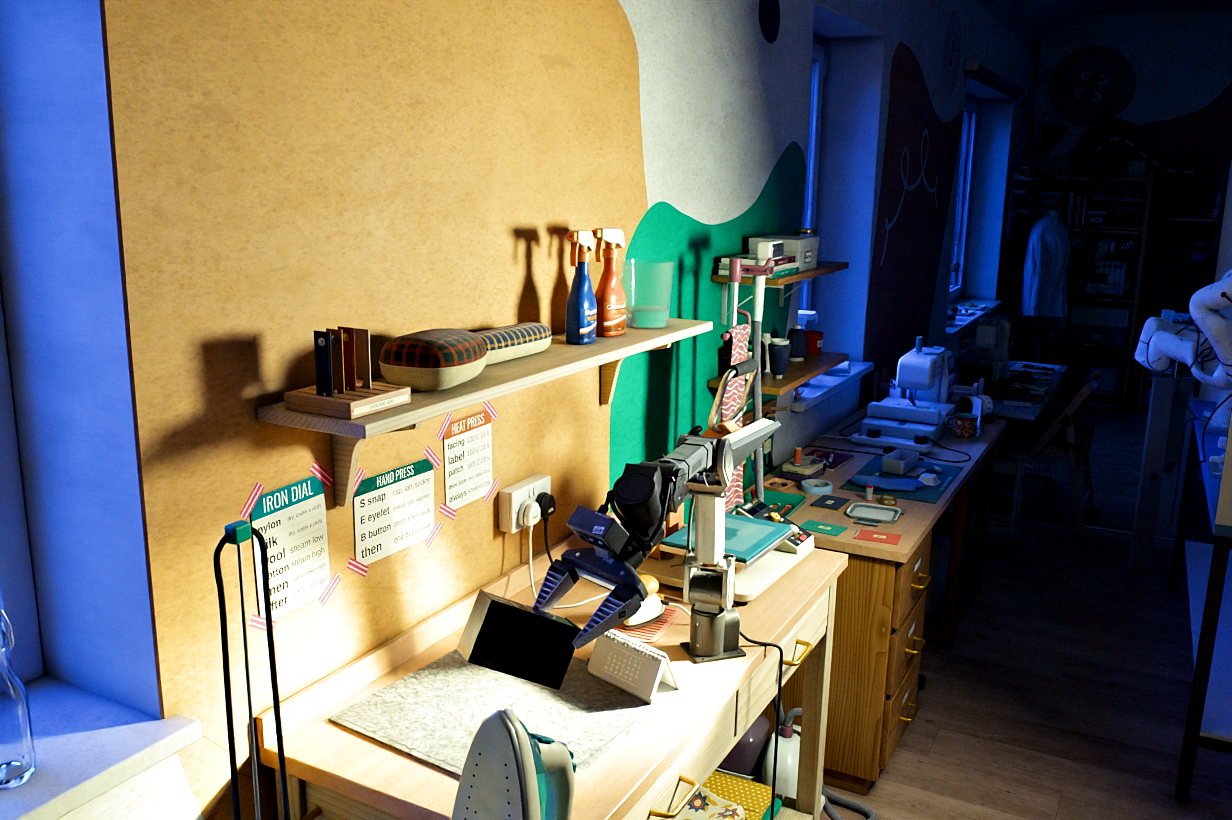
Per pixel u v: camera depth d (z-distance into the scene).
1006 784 3.062
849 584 2.890
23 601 1.495
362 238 1.663
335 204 1.601
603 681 1.799
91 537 1.422
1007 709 3.498
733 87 2.908
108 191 1.274
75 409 1.386
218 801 1.531
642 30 2.401
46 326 1.383
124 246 1.286
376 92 1.650
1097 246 7.875
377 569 1.794
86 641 1.475
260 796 1.607
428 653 1.902
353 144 1.619
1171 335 3.703
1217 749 2.904
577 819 1.421
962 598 4.202
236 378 1.470
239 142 1.424
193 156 1.360
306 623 1.654
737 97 2.941
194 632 1.456
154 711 1.428
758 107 3.090
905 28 4.490
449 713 1.685
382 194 1.692
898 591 2.846
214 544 1.470
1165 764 3.172
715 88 2.801
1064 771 3.132
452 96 1.820
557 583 1.415
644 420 2.657
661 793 1.646
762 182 3.192
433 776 1.516
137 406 1.331
